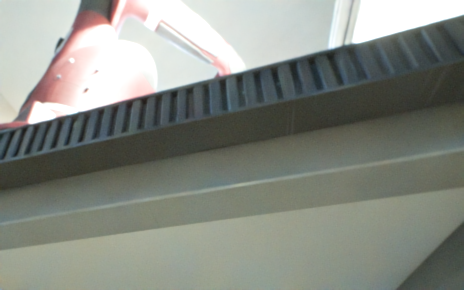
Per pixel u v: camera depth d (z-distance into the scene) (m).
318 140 0.229
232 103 0.212
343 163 0.214
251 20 1.923
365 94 0.194
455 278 0.374
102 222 0.275
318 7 1.863
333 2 1.842
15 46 2.076
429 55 0.190
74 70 0.430
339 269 0.458
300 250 0.407
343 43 0.747
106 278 0.498
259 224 0.353
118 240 0.389
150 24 0.820
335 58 0.210
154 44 2.051
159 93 0.238
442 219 0.340
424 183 0.224
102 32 0.545
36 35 2.013
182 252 0.416
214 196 0.240
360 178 0.220
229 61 0.894
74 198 0.268
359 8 0.678
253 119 0.212
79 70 0.431
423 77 0.185
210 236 0.378
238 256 0.425
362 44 0.205
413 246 0.394
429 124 0.210
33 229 0.286
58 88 0.408
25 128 0.268
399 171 0.213
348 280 0.494
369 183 0.225
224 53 0.883
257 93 0.215
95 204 0.258
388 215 0.334
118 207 0.254
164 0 0.784
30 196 0.285
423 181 0.222
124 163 0.250
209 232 0.370
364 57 0.200
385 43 0.200
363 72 0.198
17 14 1.913
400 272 0.465
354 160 0.212
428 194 0.302
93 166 0.254
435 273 0.403
